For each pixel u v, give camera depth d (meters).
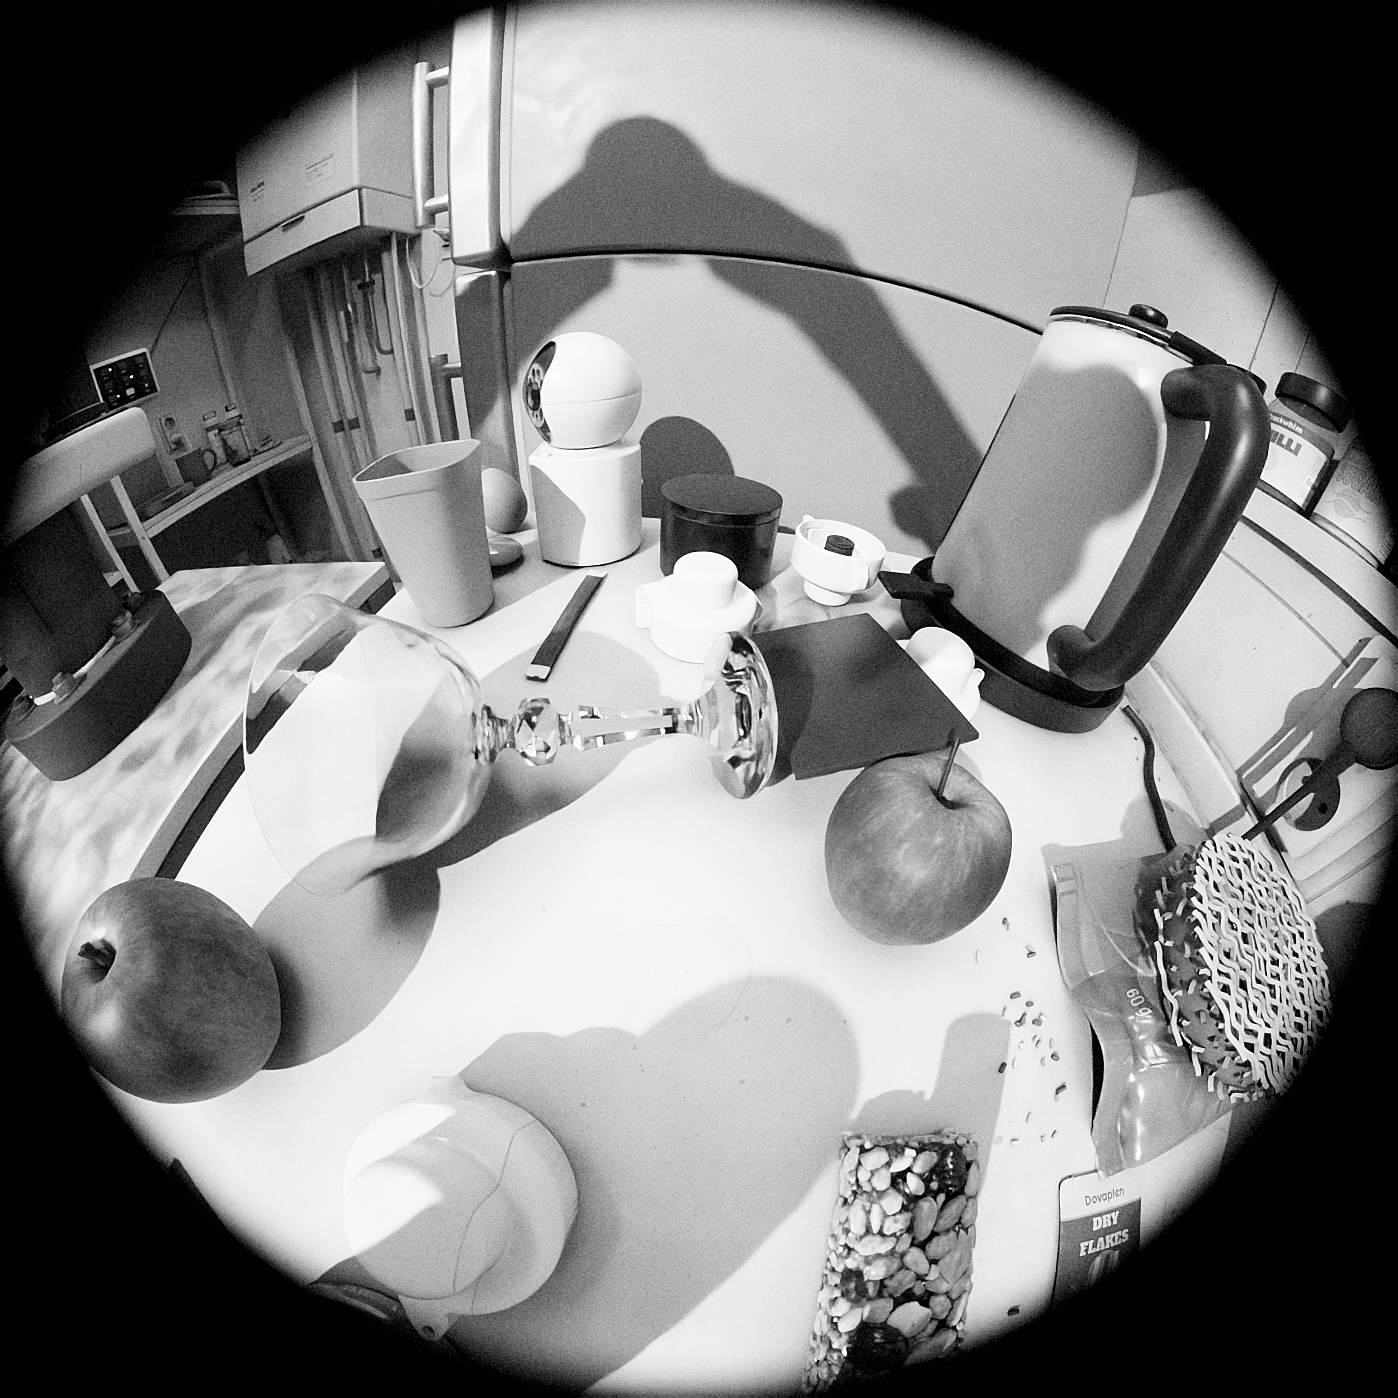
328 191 0.376
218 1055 0.051
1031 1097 0.086
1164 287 0.202
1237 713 0.153
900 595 0.227
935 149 0.154
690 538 0.253
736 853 0.156
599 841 0.155
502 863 0.144
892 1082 0.097
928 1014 0.112
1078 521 0.158
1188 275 0.167
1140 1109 0.064
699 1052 0.105
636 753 0.186
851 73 0.121
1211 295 0.153
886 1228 0.057
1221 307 0.148
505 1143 0.065
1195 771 0.176
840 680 0.185
